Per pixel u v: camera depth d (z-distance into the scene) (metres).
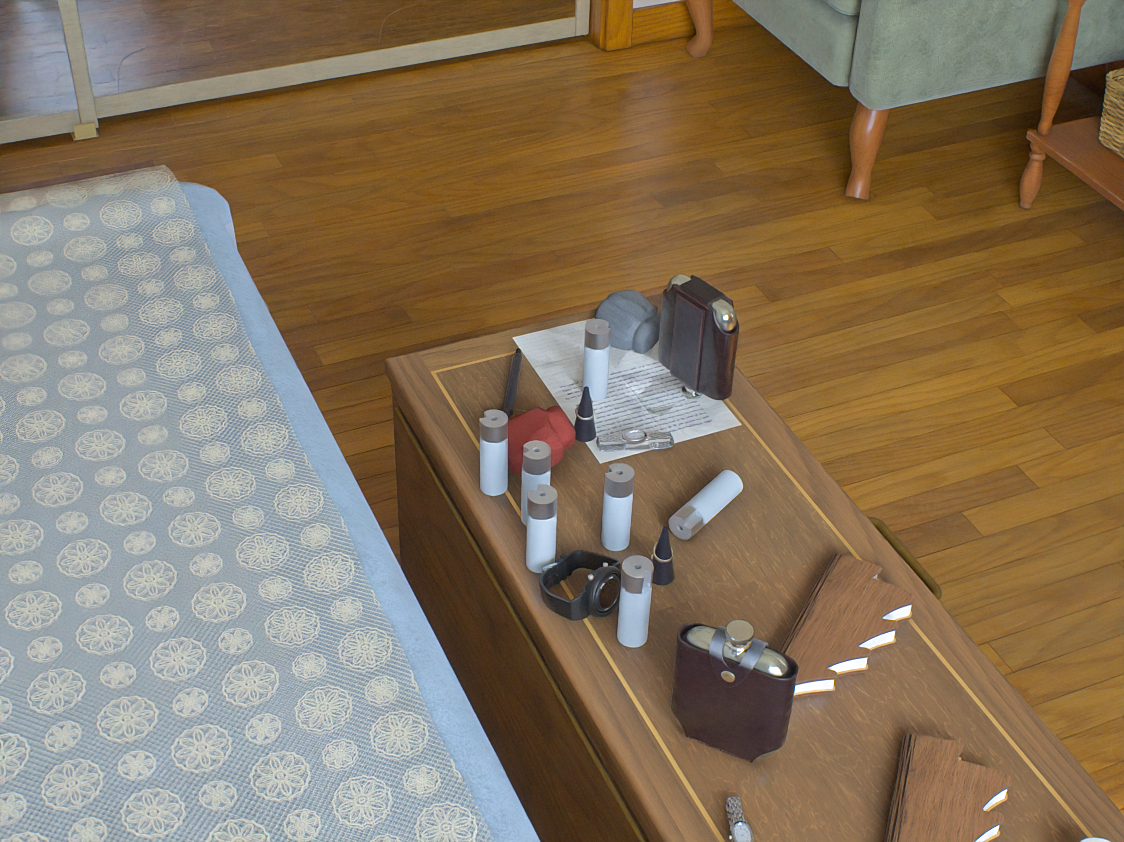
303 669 1.201
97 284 1.587
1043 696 2.046
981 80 2.874
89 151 3.050
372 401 2.479
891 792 1.328
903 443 2.434
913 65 2.782
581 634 1.458
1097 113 3.277
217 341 1.518
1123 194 2.724
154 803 1.100
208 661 1.205
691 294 1.650
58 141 3.076
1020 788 1.336
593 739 1.411
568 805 1.534
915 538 2.270
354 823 1.094
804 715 1.390
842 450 2.418
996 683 1.426
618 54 3.432
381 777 1.125
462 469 1.632
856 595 1.475
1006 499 2.341
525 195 2.970
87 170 2.996
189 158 3.041
